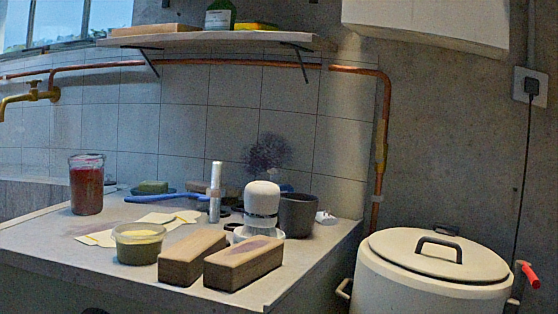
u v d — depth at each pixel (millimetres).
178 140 1360
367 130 1146
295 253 972
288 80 1174
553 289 1089
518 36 896
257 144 1274
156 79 1314
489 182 1074
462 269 837
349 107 1141
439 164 1111
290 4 1094
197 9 1191
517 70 900
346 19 900
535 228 1061
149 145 1403
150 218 1085
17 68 1496
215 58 1200
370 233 1211
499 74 959
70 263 858
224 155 1323
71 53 1397
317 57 1121
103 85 1388
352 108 1140
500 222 1096
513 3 863
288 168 1266
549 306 1108
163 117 1351
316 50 1106
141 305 870
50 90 1440
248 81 1216
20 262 910
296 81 1167
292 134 1227
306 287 877
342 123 1165
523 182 980
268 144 1263
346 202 1238
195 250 811
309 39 927
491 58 951
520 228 1078
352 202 1231
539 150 987
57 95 1459
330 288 1074
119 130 1424
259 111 1237
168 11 1224
